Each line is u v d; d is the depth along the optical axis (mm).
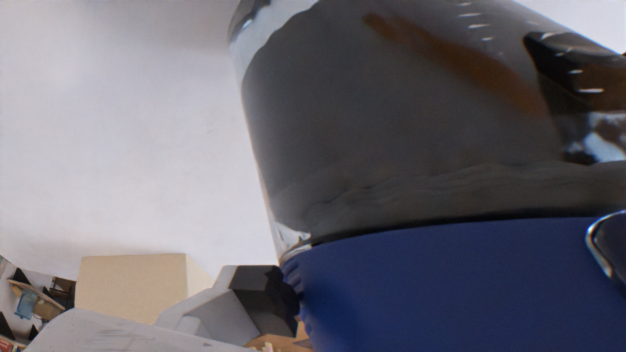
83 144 327
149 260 554
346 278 59
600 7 120
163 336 61
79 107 278
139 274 557
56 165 390
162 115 251
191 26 181
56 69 248
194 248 466
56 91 270
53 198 490
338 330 59
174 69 210
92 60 227
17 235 798
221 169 284
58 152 360
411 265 50
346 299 58
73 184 420
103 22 198
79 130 308
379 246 55
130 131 282
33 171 429
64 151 353
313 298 67
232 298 73
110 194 407
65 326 92
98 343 72
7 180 492
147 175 336
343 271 60
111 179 371
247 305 72
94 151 331
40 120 317
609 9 119
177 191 343
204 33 182
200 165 289
